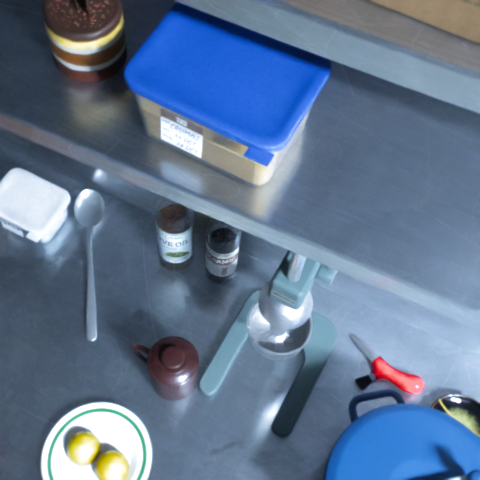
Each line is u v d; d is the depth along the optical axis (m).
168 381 1.264
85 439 1.282
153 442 1.326
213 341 1.417
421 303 0.767
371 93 0.858
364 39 0.502
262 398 1.370
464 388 1.394
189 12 0.775
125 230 1.520
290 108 0.723
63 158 1.506
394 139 0.829
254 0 0.516
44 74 0.852
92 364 1.387
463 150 0.825
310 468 1.316
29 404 1.350
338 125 0.835
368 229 0.775
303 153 0.816
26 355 1.391
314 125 0.834
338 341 1.426
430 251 0.766
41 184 1.473
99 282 1.465
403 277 0.751
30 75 0.851
